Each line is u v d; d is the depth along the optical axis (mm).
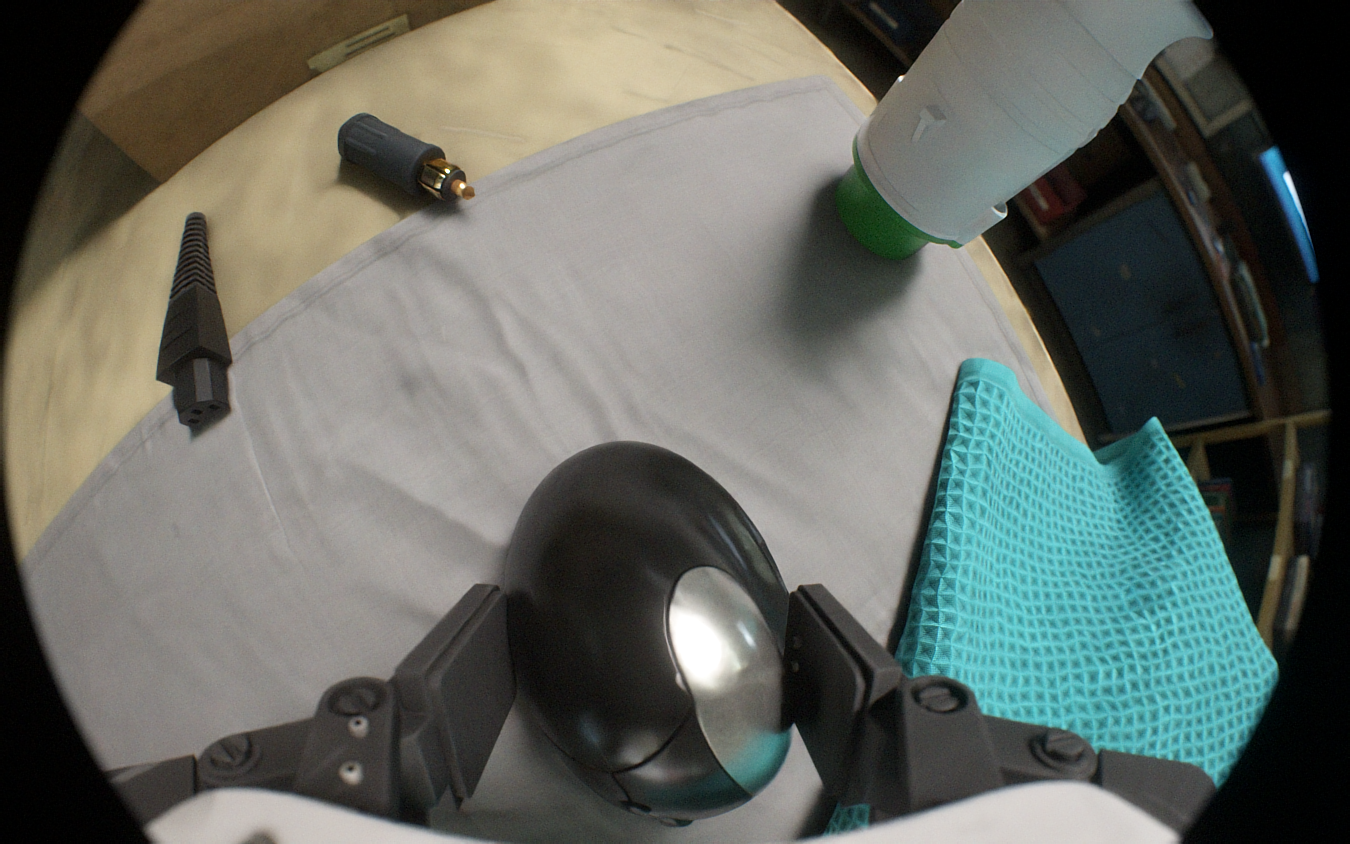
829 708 67
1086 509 149
